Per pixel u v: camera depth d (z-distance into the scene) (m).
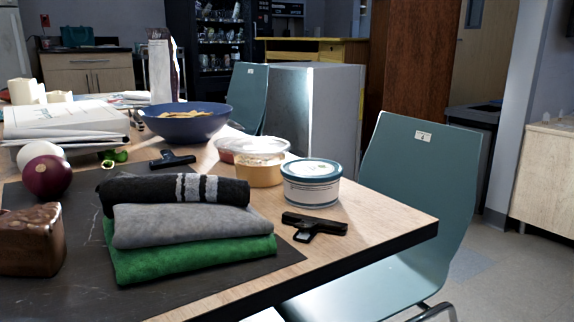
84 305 0.409
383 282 0.929
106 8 3.960
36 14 3.655
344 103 2.304
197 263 0.460
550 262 1.828
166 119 0.938
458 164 0.941
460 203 0.930
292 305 0.852
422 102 2.460
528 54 1.865
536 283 1.670
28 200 0.668
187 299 0.419
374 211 0.636
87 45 3.736
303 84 2.149
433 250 0.979
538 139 1.906
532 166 1.950
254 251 0.487
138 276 0.434
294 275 0.464
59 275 0.460
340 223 0.566
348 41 2.834
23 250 0.442
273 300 0.449
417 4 2.275
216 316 0.409
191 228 0.465
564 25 1.913
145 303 0.412
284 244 0.531
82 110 1.089
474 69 3.753
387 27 2.315
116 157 0.867
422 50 2.360
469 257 1.864
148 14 4.194
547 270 1.764
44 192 0.655
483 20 3.605
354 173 2.538
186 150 0.971
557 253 1.905
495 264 1.808
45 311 0.400
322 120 2.213
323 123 2.224
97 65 3.534
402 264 0.997
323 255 0.506
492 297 1.578
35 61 3.742
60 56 3.359
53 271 0.454
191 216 0.480
